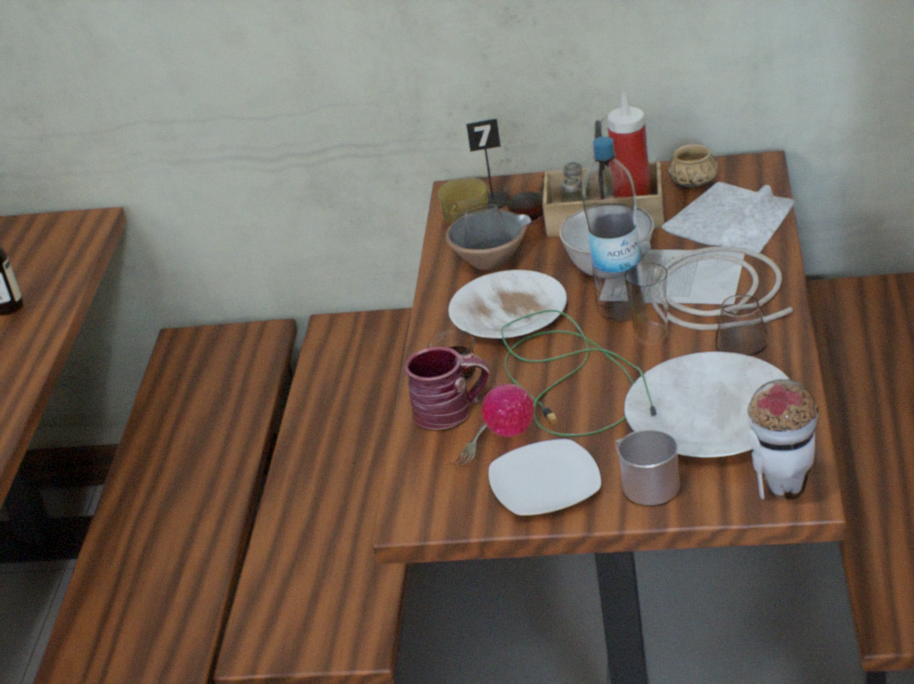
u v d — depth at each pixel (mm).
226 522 3159
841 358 3305
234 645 2893
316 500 3174
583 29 3305
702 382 2804
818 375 2789
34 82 3461
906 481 2996
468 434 2789
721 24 3280
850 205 3488
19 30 3396
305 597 2965
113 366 3864
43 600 3751
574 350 2939
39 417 3052
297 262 3665
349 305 3720
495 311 3056
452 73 3379
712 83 3352
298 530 3112
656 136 3428
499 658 3417
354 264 3657
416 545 2592
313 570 3018
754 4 3252
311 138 3487
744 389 2773
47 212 3598
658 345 2917
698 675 3309
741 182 3312
